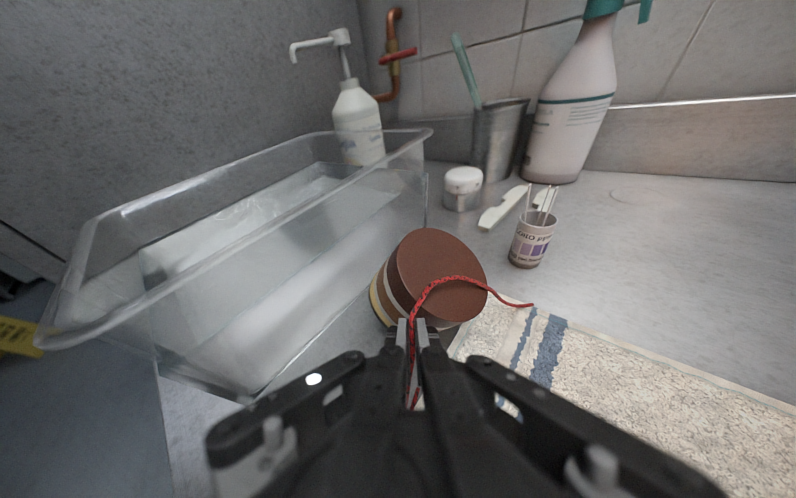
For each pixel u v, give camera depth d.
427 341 0.108
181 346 0.142
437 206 0.405
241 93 0.380
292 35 0.407
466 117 0.476
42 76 0.246
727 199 0.277
